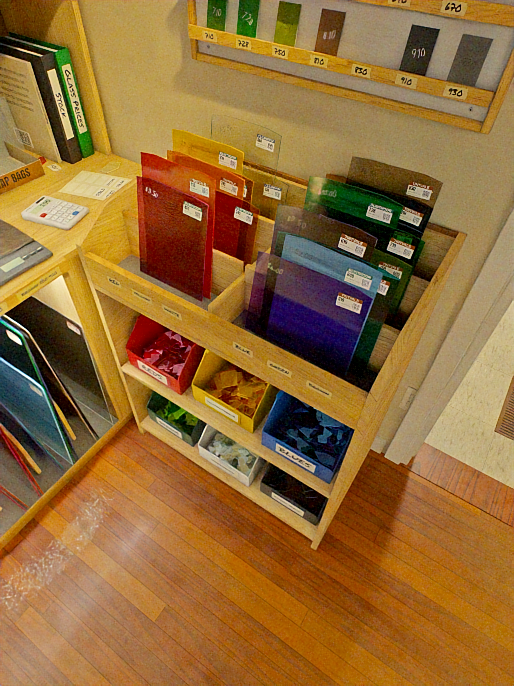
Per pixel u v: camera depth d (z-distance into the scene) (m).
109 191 1.276
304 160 1.077
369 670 1.230
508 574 1.399
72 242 1.116
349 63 0.840
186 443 1.591
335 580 1.378
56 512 1.498
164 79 1.159
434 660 1.248
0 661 1.226
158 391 1.334
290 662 1.238
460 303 1.083
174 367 1.336
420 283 0.904
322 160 1.050
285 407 1.268
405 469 1.627
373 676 1.221
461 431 1.738
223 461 1.470
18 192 1.265
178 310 0.971
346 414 0.861
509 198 0.874
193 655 1.244
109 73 1.252
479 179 0.883
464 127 0.819
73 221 1.156
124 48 1.168
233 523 1.486
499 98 0.762
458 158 0.880
